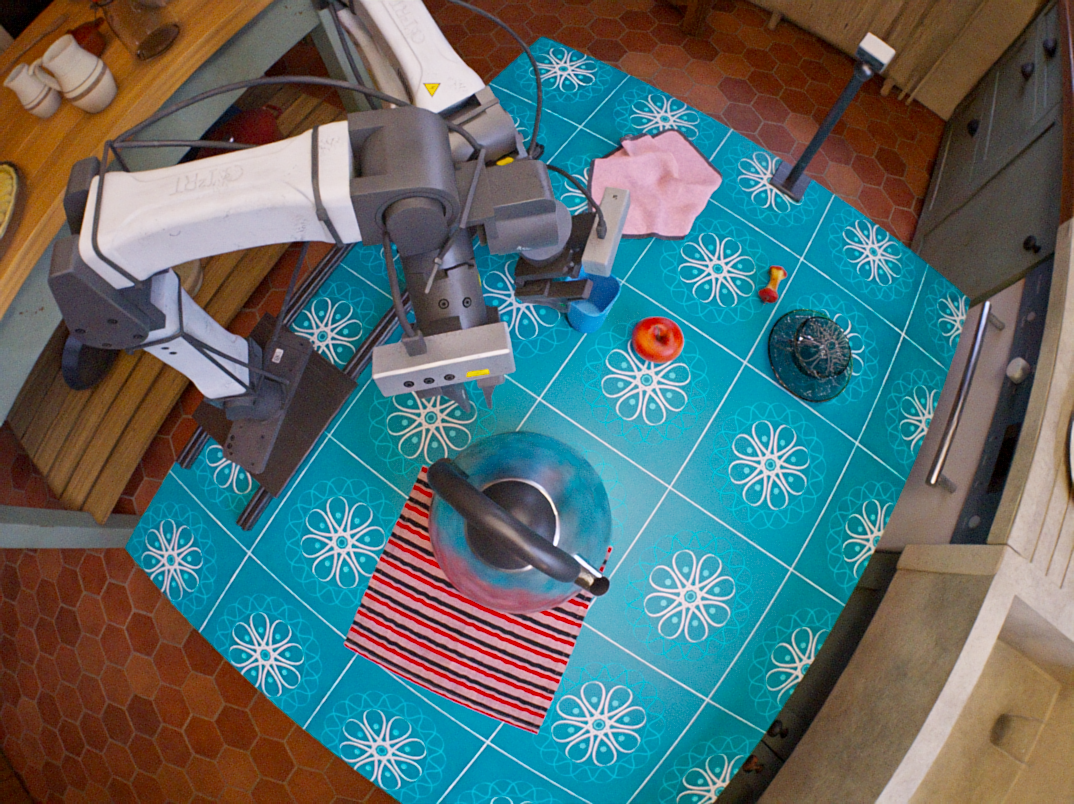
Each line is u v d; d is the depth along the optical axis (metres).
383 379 0.327
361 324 0.736
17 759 1.142
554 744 0.603
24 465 1.412
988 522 0.583
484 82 1.724
